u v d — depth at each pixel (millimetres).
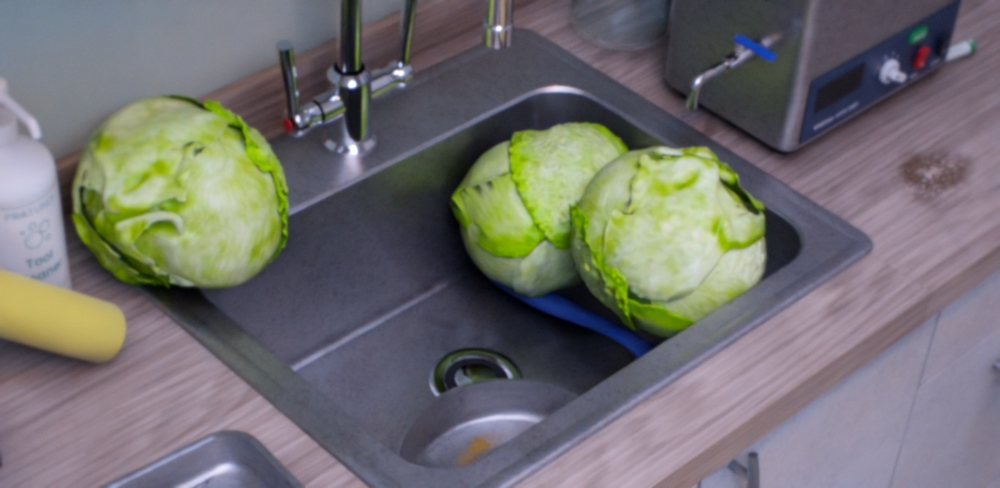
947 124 1811
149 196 1446
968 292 1766
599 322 1760
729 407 1483
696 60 1760
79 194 1535
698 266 1561
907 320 1607
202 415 1437
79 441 1406
